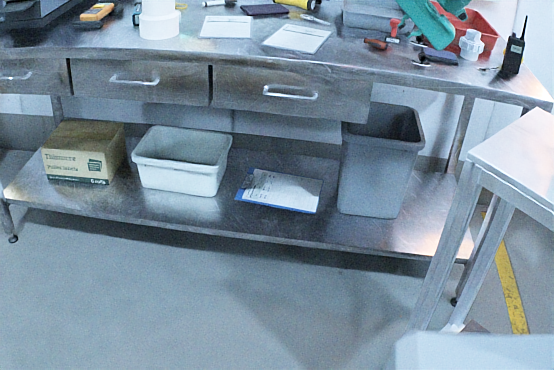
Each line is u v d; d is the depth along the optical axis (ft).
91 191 6.249
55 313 5.451
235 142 7.606
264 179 6.664
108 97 4.737
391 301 6.000
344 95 4.442
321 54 4.363
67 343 5.126
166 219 5.909
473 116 6.830
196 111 7.370
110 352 5.112
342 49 4.511
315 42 4.575
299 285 6.150
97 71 4.572
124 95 4.705
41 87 4.742
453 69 4.368
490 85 4.156
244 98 4.584
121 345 5.208
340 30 4.981
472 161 2.957
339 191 6.058
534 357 0.640
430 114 6.917
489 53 4.916
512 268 6.540
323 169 6.965
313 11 5.497
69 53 4.399
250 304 5.854
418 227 6.064
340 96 4.453
